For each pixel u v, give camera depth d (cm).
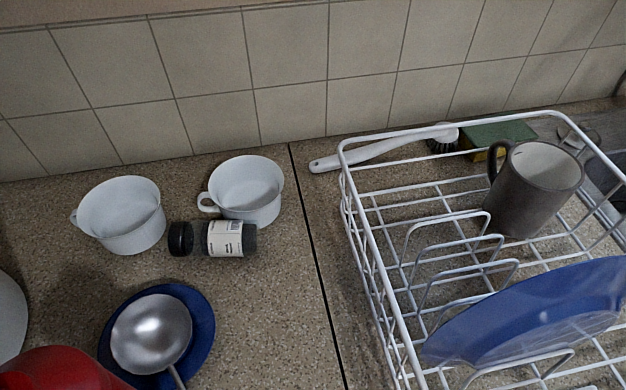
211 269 47.8
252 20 46.1
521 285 24.3
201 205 50.9
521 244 50.2
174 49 46.9
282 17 46.6
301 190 56.0
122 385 26.3
